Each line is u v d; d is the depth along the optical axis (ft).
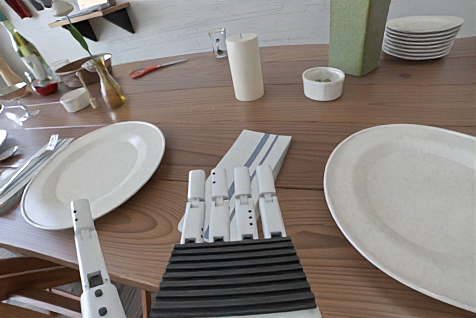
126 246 0.987
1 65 2.781
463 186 0.880
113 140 1.574
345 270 0.774
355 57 1.701
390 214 0.855
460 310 0.628
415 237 0.770
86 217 0.549
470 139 1.019
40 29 6.712
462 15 4.341
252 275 0.393
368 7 1.432
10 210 1.285
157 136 1.456
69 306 1.310
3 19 2.755
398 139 1.107
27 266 1.823
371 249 0.742
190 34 5.947
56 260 1.032
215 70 2.308
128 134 1.560
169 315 0.319
